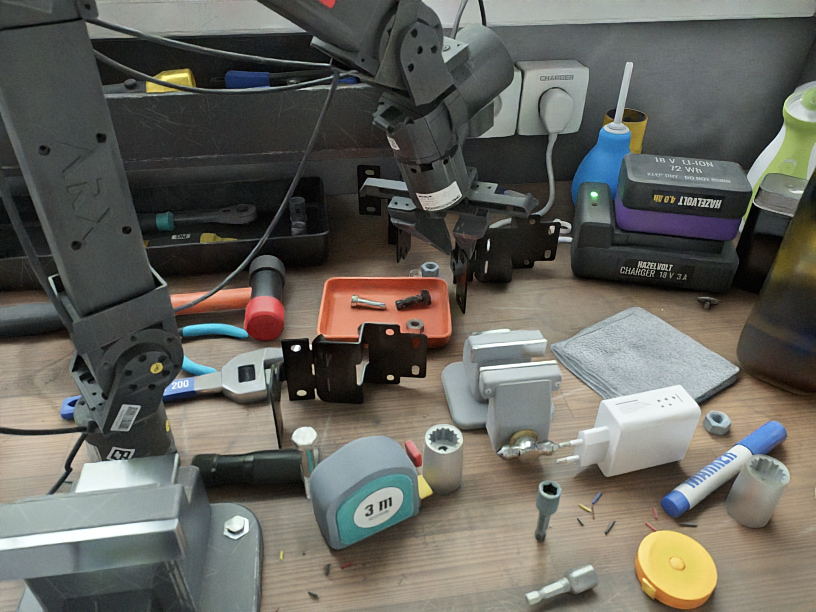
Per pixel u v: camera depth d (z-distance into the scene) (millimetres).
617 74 841
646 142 906
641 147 833
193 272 712
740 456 495
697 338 637
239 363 582
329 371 540
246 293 647
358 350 524
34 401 562
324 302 650
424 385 581
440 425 481
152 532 318
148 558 330
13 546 311
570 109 785
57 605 356
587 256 695
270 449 520
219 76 767
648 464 499
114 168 375
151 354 436
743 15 762
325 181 871
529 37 796
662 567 425
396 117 521
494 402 486
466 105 520
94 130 358
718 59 848
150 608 351
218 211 788
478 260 694
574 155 902
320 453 517
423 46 458
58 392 571
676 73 852
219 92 521
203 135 672
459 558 444
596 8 731
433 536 457
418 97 477
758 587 428
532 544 453
